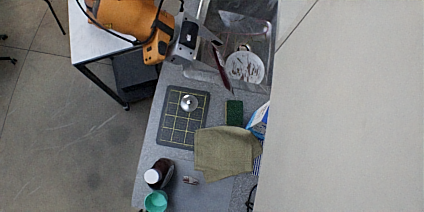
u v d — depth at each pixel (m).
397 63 0.123
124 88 1.515
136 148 1.723
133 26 0.456
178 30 0.533
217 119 0.909
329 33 0.225
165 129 0.879
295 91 0.295
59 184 1.589
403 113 0.113
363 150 0.144
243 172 0.865
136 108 1.795
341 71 0.193
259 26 1.222
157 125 0.882
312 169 0.210
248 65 1.153
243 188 0.854
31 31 1.868
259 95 0.947
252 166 0.860
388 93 0.129
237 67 1.145
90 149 1.684
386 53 0.135
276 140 0.329
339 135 0.178
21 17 1.894
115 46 0.905
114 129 1.740
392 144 0.117
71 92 1.773
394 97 0.123
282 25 0.426
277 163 0.304
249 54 1.159
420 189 0.088
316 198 0.188
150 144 0.863
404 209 0.095
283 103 0.332
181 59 0.552
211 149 0.870
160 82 0.923
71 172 1.624
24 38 1.845
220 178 0.844
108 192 1.621
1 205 1.472
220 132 0.877
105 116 1.757
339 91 0.191
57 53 1.841
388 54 0.133
